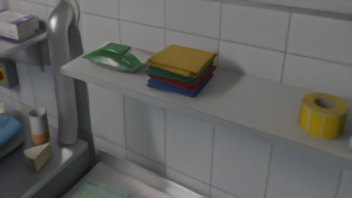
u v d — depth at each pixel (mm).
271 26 993
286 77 1018
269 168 1155
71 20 1423
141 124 1431
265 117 883
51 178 1435
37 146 1478
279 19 974
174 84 990
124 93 1052
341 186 1035
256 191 1216
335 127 783
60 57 1428
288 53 992
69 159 1505
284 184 1143
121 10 1288
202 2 1091
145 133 1436
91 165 1733
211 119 901
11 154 1541
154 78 1044
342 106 798
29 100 1858
